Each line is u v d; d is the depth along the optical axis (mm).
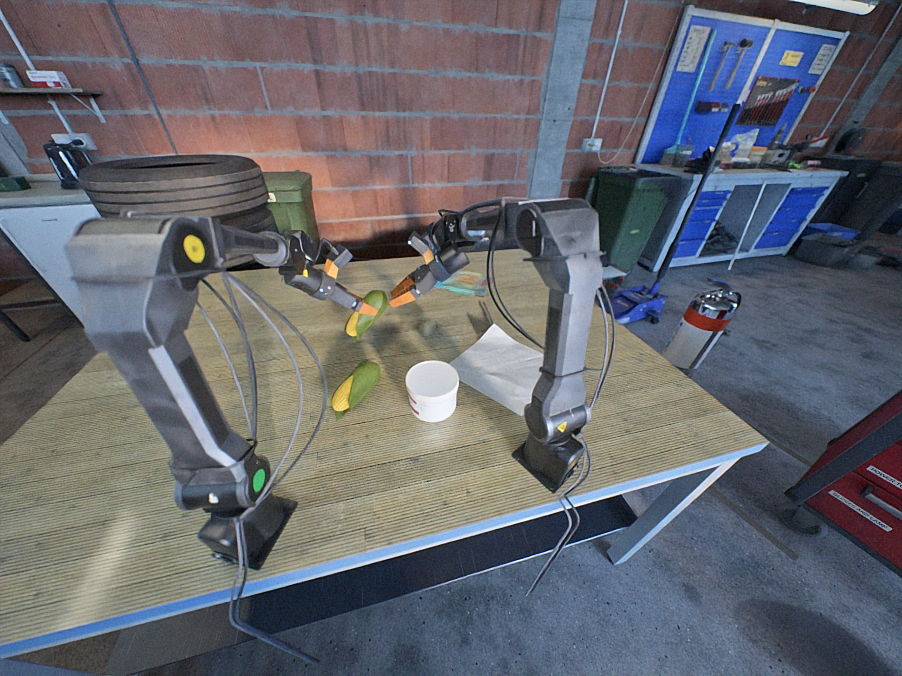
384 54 2048
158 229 258
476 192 2774
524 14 2124
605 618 917
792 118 3179
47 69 1679
